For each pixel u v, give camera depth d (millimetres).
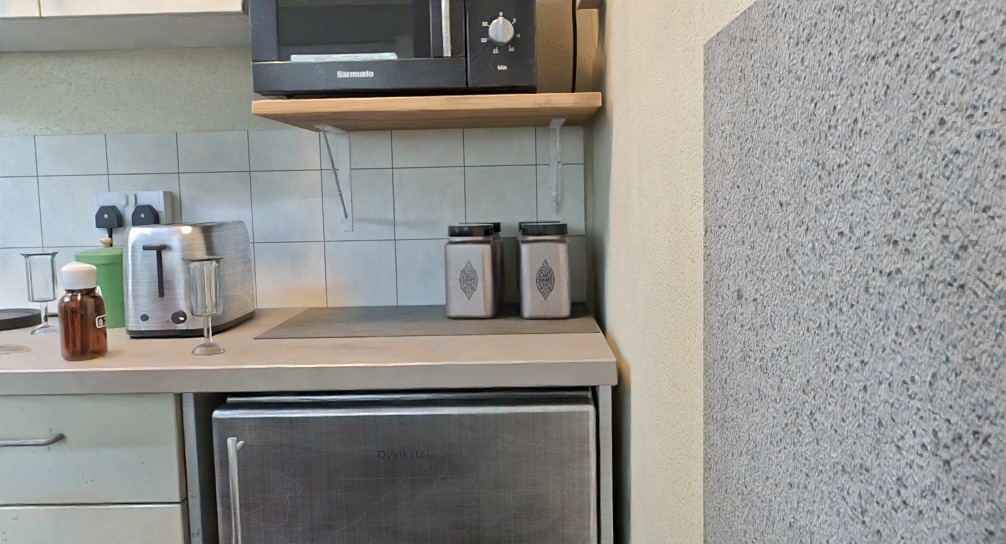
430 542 1186
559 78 1719
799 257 394
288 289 1753
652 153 929
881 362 305
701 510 701
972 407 243
